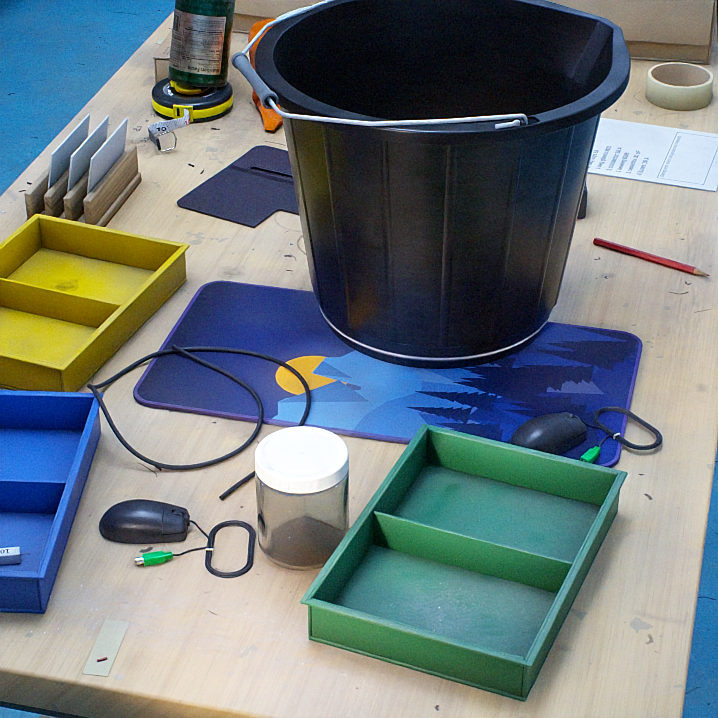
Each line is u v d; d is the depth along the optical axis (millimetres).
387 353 1575
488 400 1534
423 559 1347
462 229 1468
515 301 1542
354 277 1534
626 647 1266
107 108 2077
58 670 1246
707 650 2495
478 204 1453
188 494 1424
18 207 1859
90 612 1300
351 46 1648
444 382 1559
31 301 1654
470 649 1207
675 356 1604
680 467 1456
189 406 1526
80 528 1386
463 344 1552
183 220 1833
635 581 1330
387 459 1466
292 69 1587
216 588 1323
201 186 1894
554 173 1472
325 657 1258
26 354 1600
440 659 1229
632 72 2168
